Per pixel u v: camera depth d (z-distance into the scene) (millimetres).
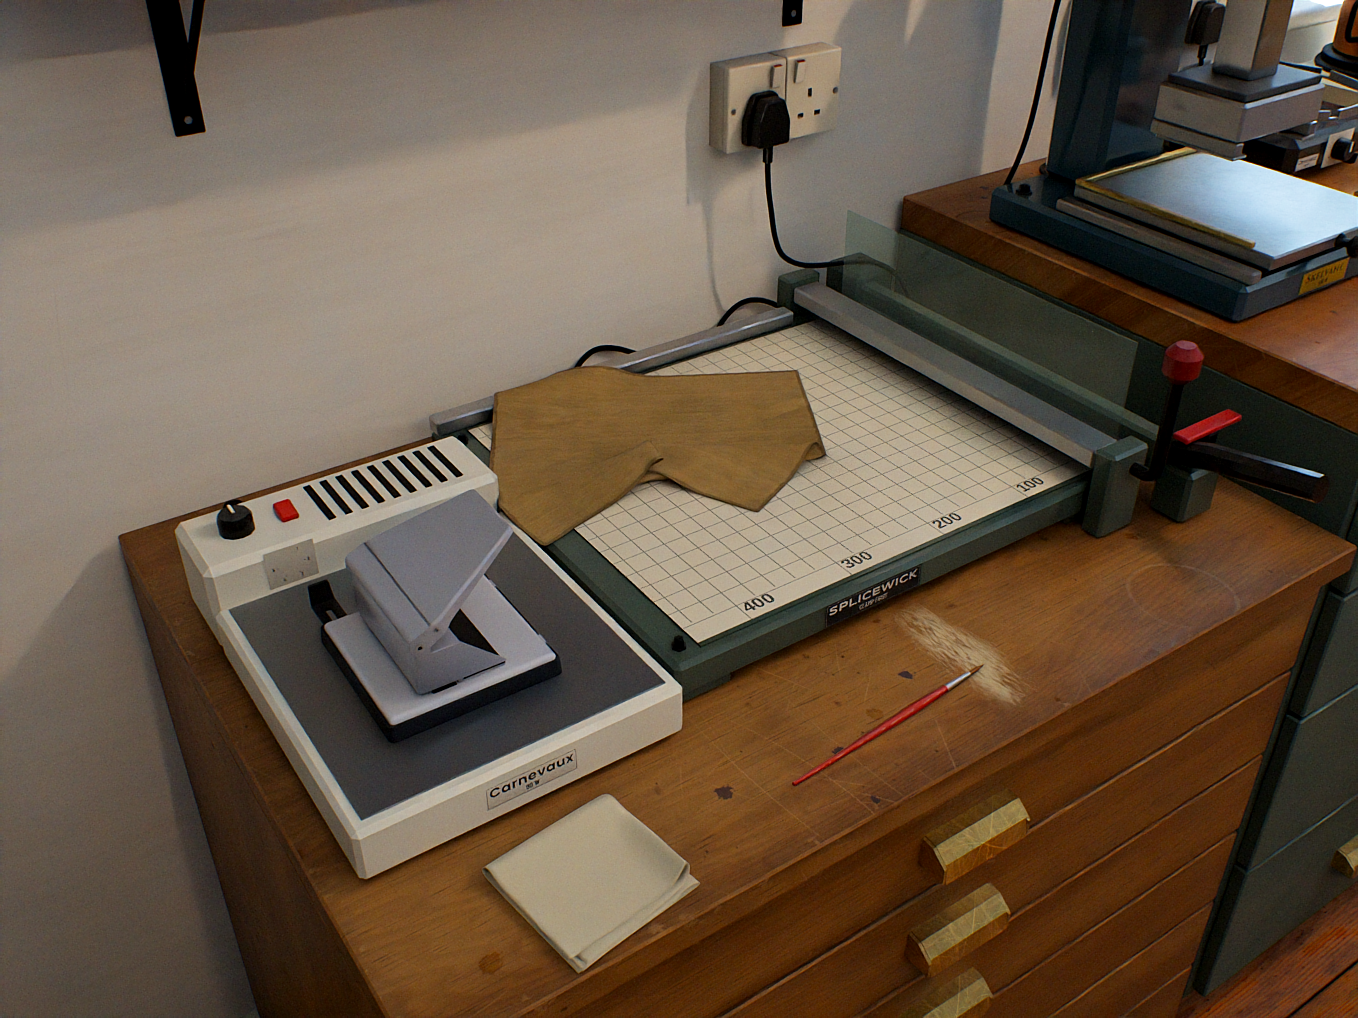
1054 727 977
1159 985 1440
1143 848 1227
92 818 1312
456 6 1136
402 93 1145
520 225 1274
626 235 1352
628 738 914
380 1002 768
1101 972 1317
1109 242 1330
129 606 1226
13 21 953
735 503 1124
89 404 1115
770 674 1008
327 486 1076
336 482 1084
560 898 821
